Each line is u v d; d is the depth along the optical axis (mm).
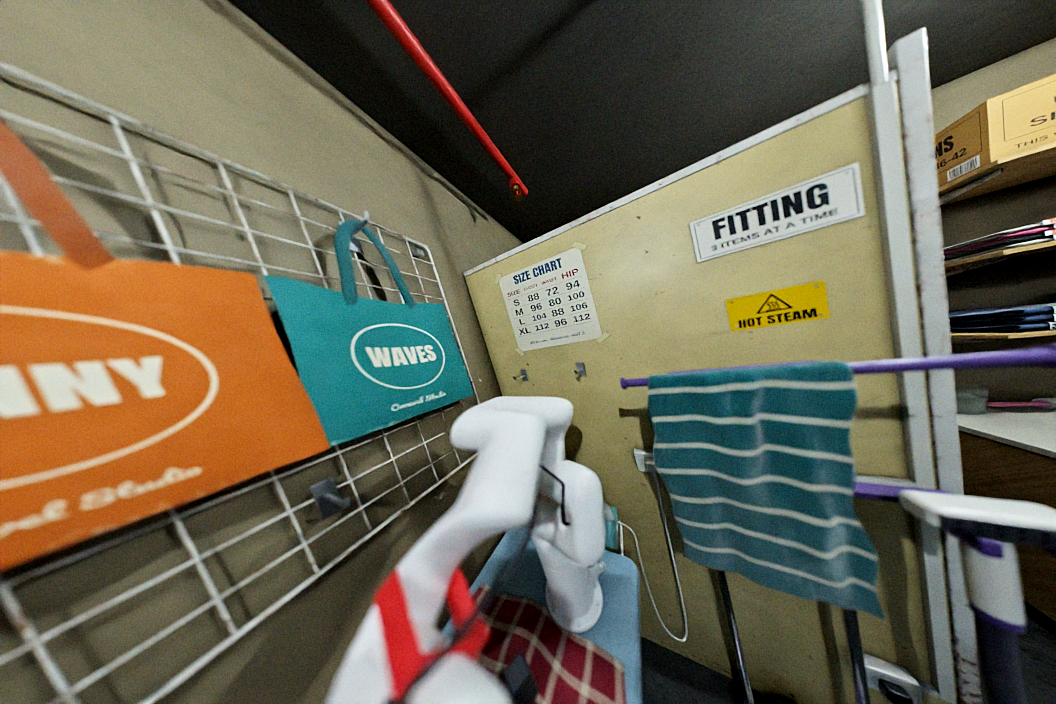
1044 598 671
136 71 285
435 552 206
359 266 463
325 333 343
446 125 634
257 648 274
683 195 462
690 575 649
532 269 659
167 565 237
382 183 574
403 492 460
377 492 420
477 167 789
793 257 410
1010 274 789
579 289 608
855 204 362
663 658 755
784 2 496
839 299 396
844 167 359
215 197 321
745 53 580
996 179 665
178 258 283
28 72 228
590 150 796
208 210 313
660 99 660
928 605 424
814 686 561
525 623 415
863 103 340
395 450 464
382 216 554
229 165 330
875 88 325
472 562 571
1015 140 579
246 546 282
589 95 618
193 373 234
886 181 338
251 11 394
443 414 589
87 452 181
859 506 446
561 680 337
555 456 413
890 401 395
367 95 538
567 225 583
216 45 355
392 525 430
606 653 358
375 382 387
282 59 433
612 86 605
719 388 316
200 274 256
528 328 713
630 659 347
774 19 522
